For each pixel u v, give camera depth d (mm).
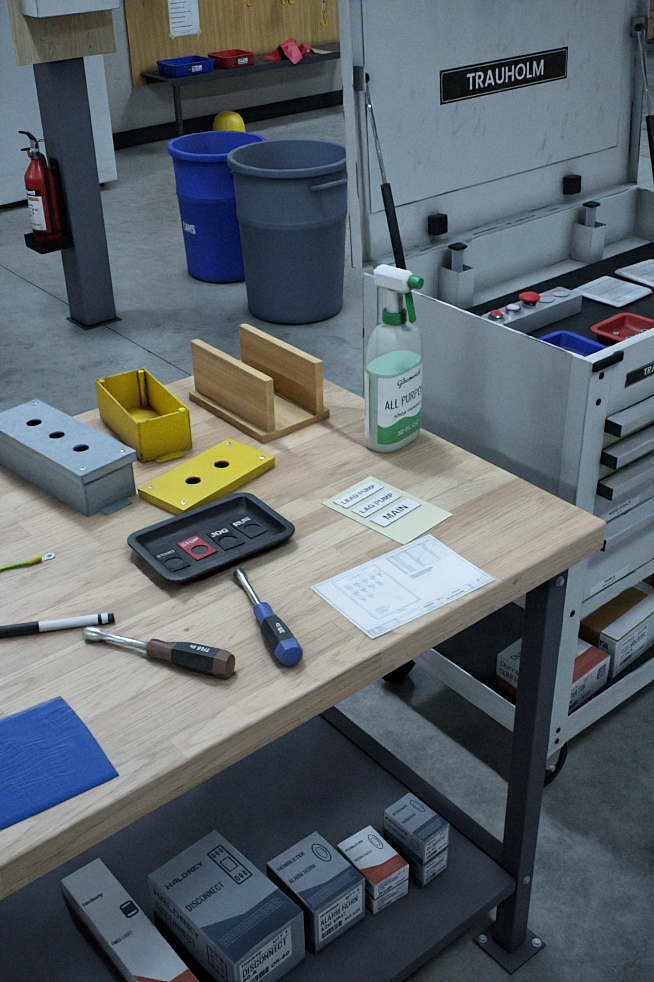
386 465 1581
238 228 4582
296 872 1676
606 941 1904
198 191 4489
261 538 1417
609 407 1737
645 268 2271
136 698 1165
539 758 1655
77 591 1332
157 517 1473
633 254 2380
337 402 1758
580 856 2062
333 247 4189
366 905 1734
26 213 5639
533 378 1763
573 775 2238
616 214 2421
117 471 1486
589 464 1760
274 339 1730
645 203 2436
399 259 1949
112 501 1498
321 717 2111
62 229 4158
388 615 1279
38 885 1786
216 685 1181
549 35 2146
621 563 1970
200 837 1864
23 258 5040
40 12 3559
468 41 2017
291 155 4352
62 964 1660
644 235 2467
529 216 2251
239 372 1648
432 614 1280
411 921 1713
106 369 3978
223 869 1659
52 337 4241
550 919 1944
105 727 1128
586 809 2160
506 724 2145
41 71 3857
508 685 2203
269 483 1544
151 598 1317
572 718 2090
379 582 1335
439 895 1754
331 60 7521
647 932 1918
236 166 4021
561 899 1980
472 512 1468
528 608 1522
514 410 1823
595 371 1655
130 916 1672
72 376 3932
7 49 5337
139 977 1583
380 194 2004
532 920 1943
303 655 1221
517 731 1640
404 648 1256
